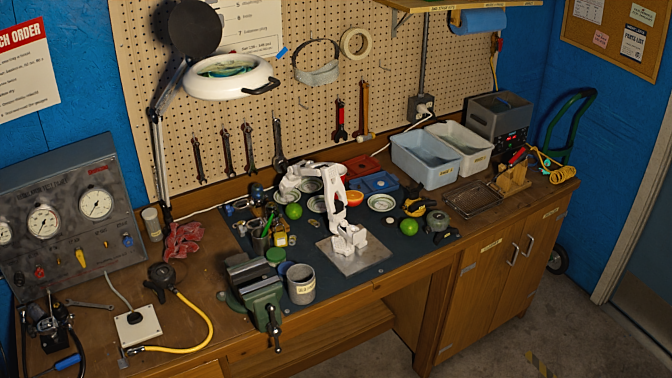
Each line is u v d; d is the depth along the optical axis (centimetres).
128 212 129.3
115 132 133.1
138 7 114.4
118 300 128.0
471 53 189.6
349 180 173.0
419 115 186.3
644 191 191.3
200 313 123.7
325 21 147.8
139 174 145.0
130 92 126.7
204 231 153.9
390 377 208.4
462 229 154.6
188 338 118.5
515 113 182.1
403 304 203.2
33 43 104.4
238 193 167.3
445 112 200.5
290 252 145.7
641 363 200.9
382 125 185.7
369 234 150.2
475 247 158.4
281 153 162.4
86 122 126.0
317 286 134.4
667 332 201.4
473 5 148.3
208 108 143.4
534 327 228.1
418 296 189.7
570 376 201.1
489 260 169.8
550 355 212.7
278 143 159.7
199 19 93.2
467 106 206.0
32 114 114.7
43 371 104.9
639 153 190.0
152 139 138.5
